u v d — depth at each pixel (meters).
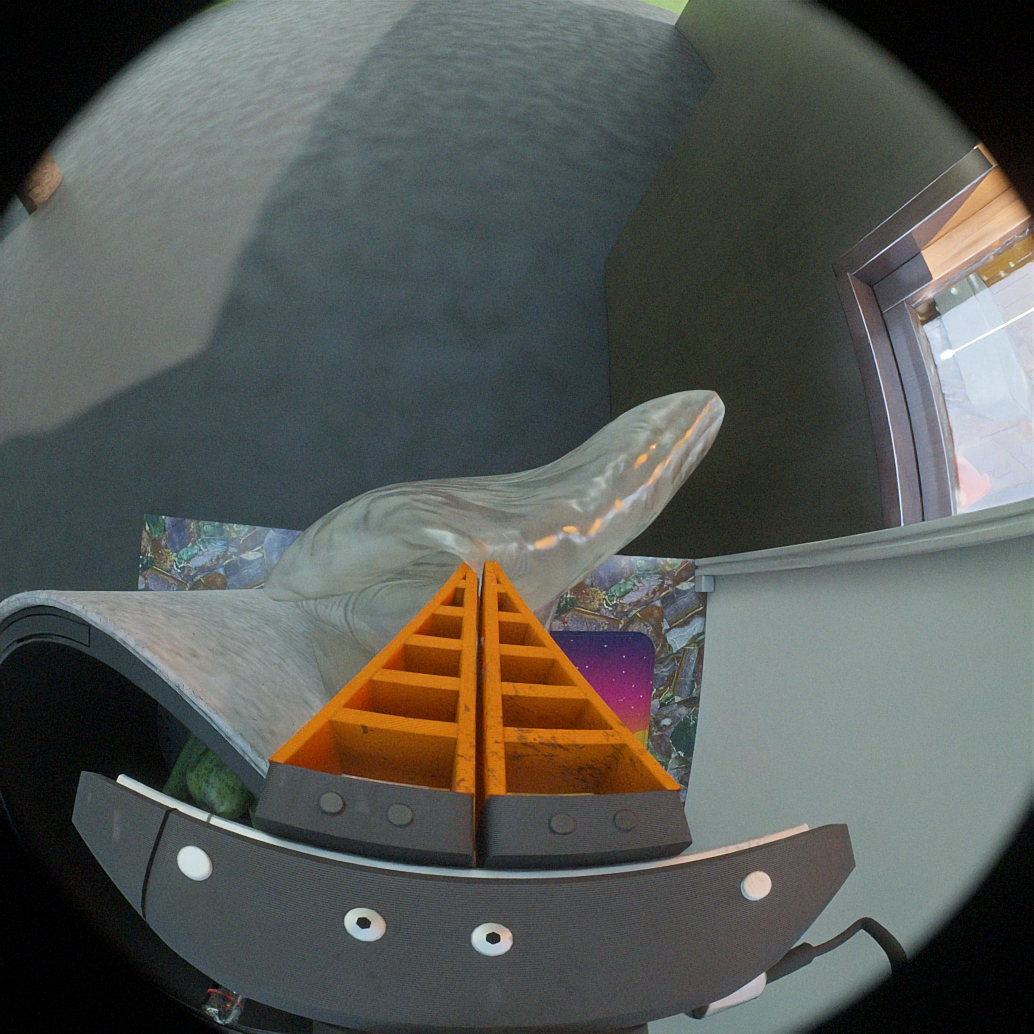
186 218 1.270
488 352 1.395
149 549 0.428
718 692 0.486
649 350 1.154
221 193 1.314
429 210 1.450
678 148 0.902
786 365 0.625
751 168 0.628
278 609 0.299
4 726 0.107
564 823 0.065
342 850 0.059
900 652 0.246
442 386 1.351
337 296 1.336
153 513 1.123
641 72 1.979
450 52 1.704
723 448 0.813
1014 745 0.111
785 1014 0.152
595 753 0.085
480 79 1.670
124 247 1.196
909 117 0.220
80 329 1.118
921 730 0.204
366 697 0.089
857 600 0.303
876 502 0.446
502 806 0.067
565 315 1.467
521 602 0.123
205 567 0.442
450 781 0.088
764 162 0.584
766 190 0.601
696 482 0.907
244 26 1.581
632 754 0.082
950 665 0.194
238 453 1.207
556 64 1.822
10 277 0.994
